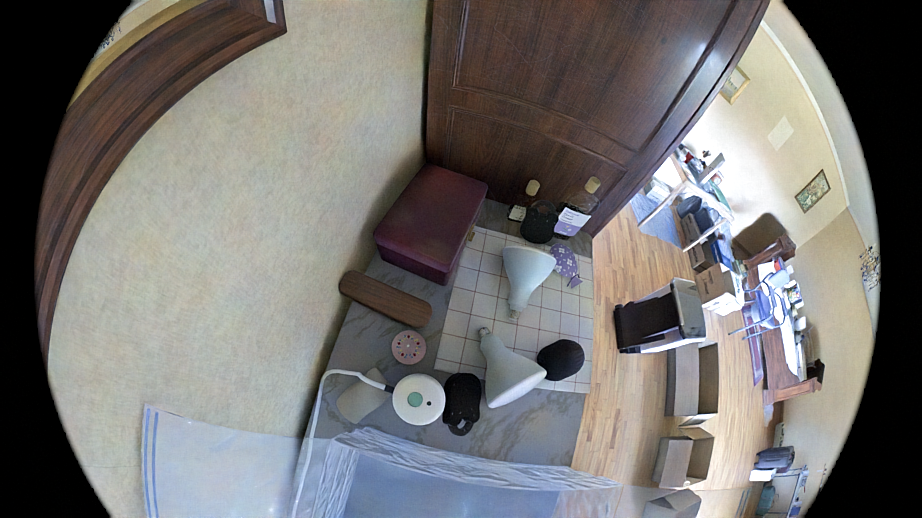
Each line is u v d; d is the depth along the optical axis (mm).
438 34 308
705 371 1132
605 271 1576
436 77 392
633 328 1252
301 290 278
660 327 1047
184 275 105
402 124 421
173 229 88
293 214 224
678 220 2046
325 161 247
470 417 327
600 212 587
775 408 1072
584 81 319
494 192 649
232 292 161
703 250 1782
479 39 305
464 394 331
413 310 376
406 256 392
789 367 883
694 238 1763
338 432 312
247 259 173
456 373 347
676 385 1076
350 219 361
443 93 423
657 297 1166
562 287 470
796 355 845
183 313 107
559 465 320
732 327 1534
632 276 1593
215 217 125
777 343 1157
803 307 1122
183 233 98
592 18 210
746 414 1094
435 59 356
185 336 109
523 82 362
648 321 1151
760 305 1144
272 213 191
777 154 875
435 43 325
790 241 1124
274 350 238
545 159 506
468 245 482
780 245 1202
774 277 1006
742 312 1643
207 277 129
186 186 90
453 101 436
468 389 340
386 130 369
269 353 228
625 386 1226
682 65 198
